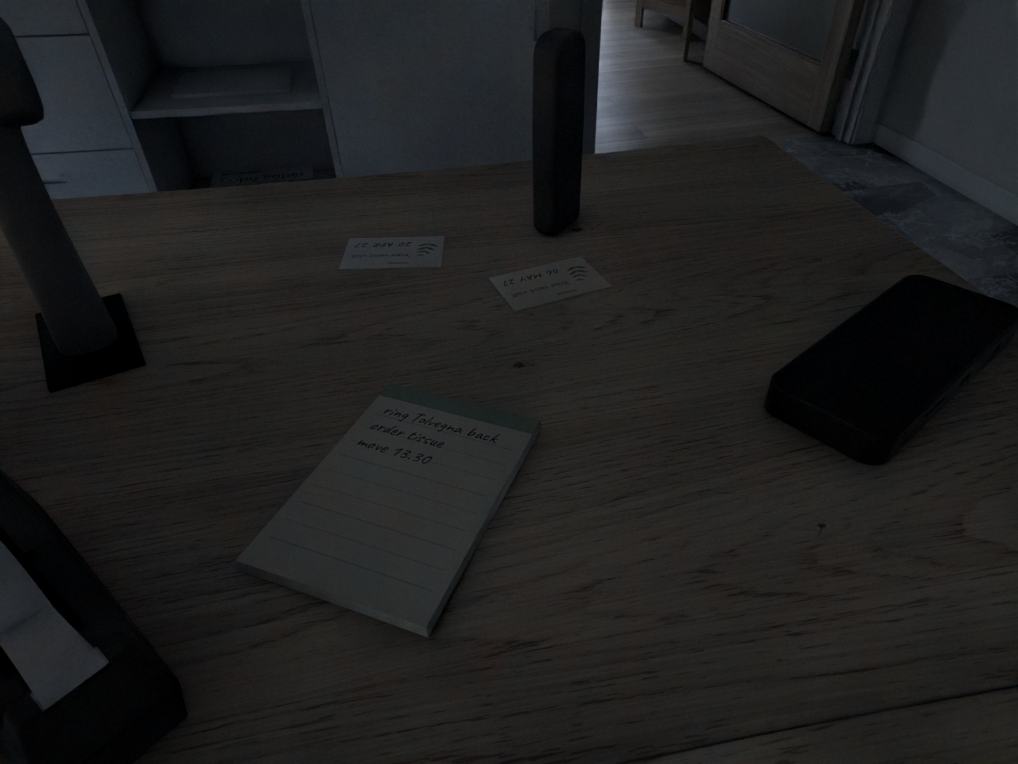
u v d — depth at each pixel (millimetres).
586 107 2447
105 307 506
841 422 401
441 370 481
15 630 282
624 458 411
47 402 463
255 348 505
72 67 1744
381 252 612
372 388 467
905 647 318
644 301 543
